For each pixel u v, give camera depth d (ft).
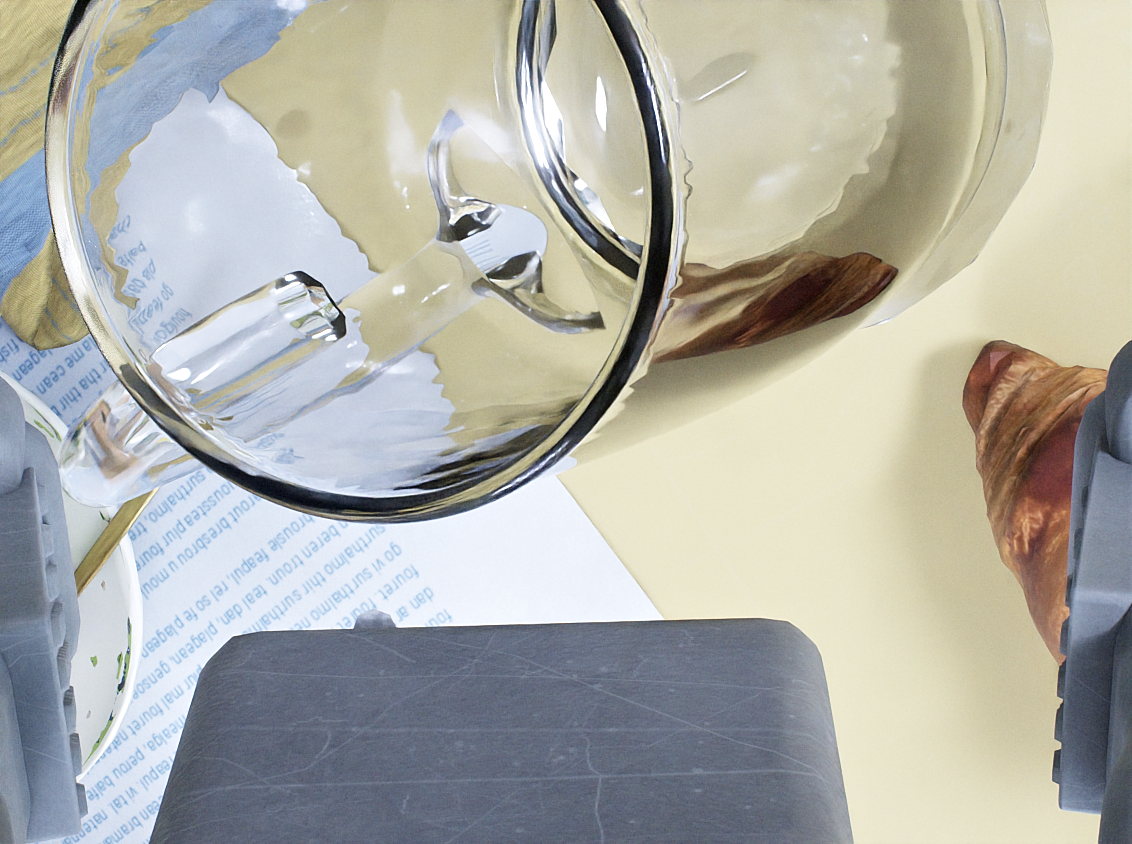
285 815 0.336
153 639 1.525
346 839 0.330
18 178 1.411
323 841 0.329
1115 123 1.226
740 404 1.339
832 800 0.338
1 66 1.383
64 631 0.688
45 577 0.641
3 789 0.589
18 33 1.370
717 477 1.354
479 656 0.374
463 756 0.348
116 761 1.558
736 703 0.358
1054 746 1.313
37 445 0.709
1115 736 0.590
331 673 0.371
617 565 1.388
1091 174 1.237
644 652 0.373
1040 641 1.303
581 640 0.377
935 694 1.333
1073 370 1.220
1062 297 1.257
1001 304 1.270
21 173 1.409
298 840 0.330
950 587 1.316
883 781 1.357
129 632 1.482
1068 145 1.238
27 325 1.474
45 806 0.640
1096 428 0.696
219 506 1.483
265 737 0.355
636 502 1.377
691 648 0.374
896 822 1.359
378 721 0.358
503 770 0.344
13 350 1.517
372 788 0.341
